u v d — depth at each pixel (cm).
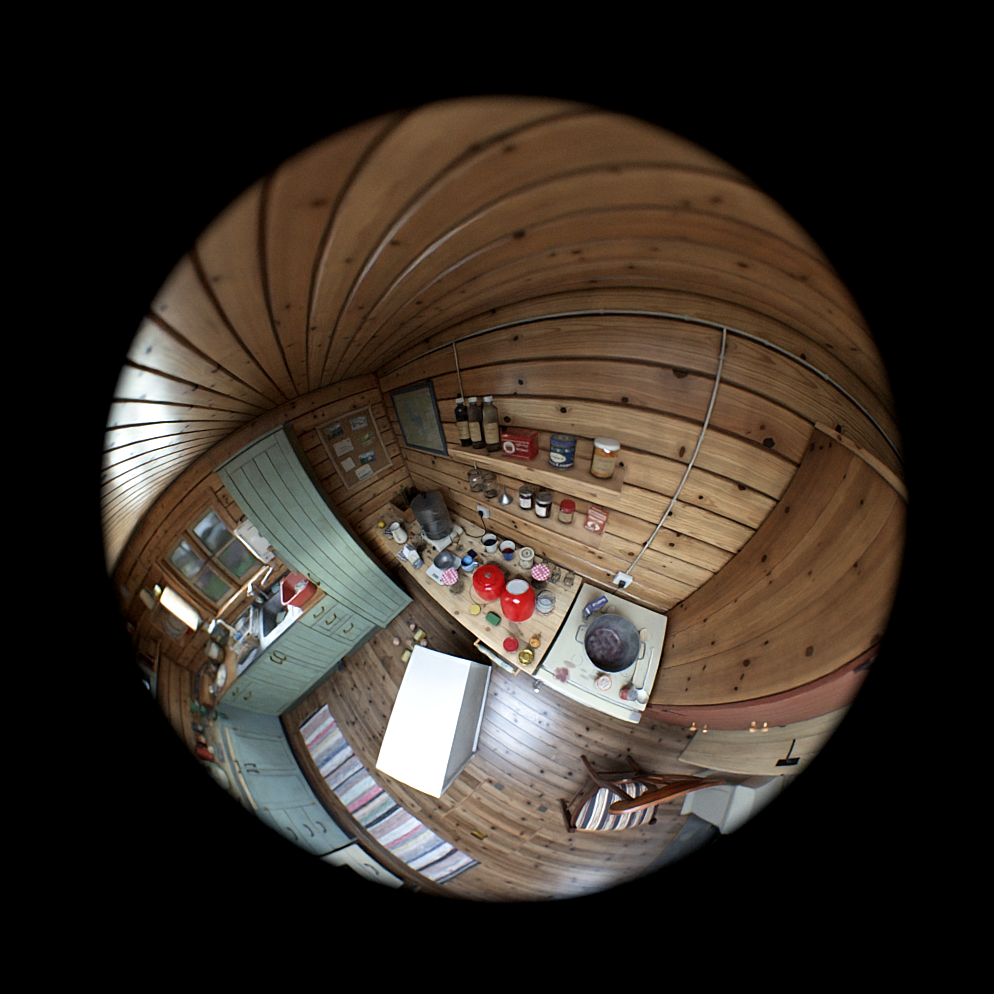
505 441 67.6
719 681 18.5
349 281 14.5
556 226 10.4
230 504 50.6
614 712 41.5
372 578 124.4
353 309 24.5
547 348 50.1
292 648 63.9
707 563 49.9
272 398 49.7
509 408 73.3
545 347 50.2
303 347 28.2
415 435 133.0
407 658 119.6
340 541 97.5
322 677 85.7
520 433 65.6
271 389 39.5
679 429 39.7
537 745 66.1
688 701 23.6
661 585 70.9
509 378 65.0
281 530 63.0
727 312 13.3
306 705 58.1
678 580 63.9
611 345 38.8
